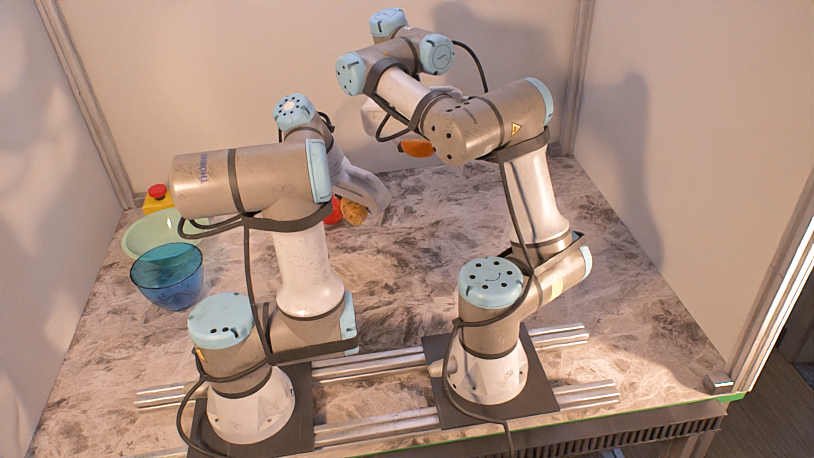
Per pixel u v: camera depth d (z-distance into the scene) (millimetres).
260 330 755
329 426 879
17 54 1026
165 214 1298
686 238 1042
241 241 1291
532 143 800
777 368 1864
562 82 1412
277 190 653
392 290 1147
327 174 659
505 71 1373
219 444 857
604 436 888
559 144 1502
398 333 1058
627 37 1156
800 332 1806
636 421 899
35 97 1068
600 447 906
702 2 913
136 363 1032
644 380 953
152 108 1299
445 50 915
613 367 977
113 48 1211
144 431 922
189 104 1306
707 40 913
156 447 899
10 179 955
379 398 950
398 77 836
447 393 816
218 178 641
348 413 930
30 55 1070
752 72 824
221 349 758
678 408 913
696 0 927
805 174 753
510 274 811
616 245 1221
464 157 752
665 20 1019
